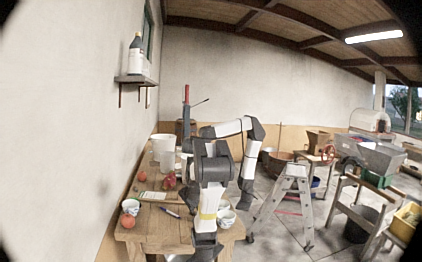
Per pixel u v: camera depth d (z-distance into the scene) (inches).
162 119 162.87
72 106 19.76
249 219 93.00
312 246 66.01
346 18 85.31
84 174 23.39
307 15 100.53
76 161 21.11
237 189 126.21
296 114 178.31
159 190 47.10
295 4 92.88
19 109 10.13
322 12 90.91
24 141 10.97
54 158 15.87
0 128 7.97
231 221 32.91
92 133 26.67
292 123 179.42
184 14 140.40
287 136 181.04
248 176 40.81
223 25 150.05
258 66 164.90
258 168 164.89
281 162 135.94
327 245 67.20
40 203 12.52
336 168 163.39
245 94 168.14
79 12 16.97
